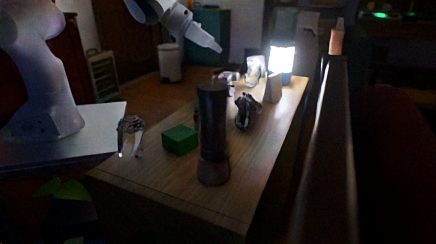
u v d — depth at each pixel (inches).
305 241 4.77
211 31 137.10
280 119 27.12
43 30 25.92
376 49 108.39
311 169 6.79
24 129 28.72
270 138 23.47
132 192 16.92
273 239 39.19
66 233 34.18
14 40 23.20
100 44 96.44
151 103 96.93
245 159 20.41
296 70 104.07
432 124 36.32
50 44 62.63
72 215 35.16
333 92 12.24
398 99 14.31
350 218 5.30
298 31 96.32
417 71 54.64
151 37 129.09
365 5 112.09
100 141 29.53
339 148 7.72
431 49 113.37
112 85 95.94
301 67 104.02
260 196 16.65
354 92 17.03
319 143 7.97
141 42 123.29
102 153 27.37
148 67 131.69
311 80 108.28
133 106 94.17
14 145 28.60
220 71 134.58
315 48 101.59
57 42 64.13
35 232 43.98
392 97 14.54
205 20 135.53
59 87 28.89
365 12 97.66
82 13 87.34
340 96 11.76
